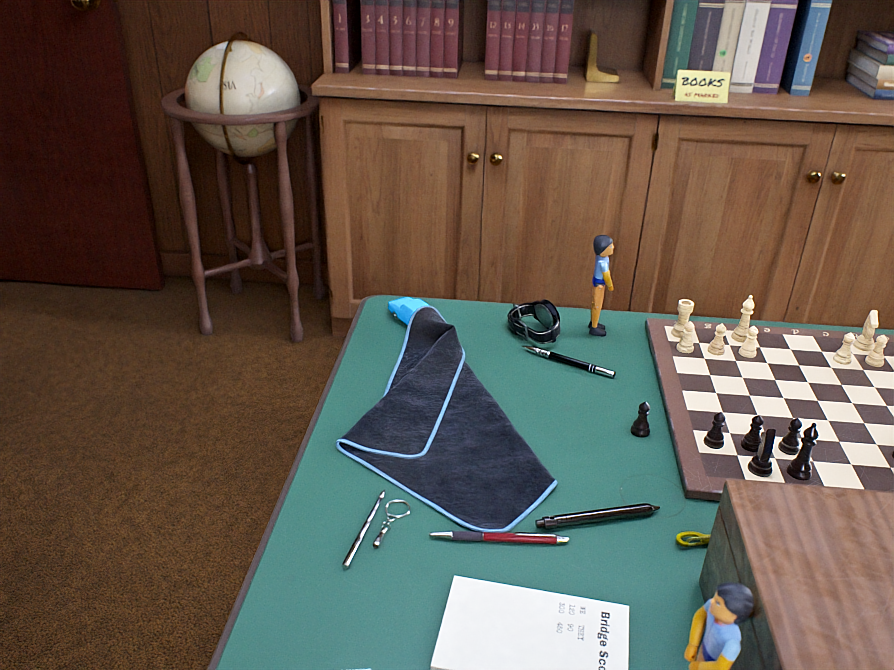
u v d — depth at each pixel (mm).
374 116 2130
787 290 2267
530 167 2160
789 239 2191
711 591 707
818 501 668
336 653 673
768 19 2048
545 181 2176
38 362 2349
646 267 2273
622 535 803
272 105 2177
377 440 915
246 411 2167
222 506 1844
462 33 2280
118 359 2375
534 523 814
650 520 822
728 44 2087
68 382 2264
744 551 623
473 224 2257
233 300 2716
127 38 2467
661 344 1104
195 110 2180
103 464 1961
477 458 895
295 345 2472
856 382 1034
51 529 1766
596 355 1102
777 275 2247
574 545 789
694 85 2035
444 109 2103
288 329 2556
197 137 2606
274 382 2292
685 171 2128
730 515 667
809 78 2102
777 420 956
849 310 2281
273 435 2079
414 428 937
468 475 870
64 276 2751
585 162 2139
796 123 2035
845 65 2301
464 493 847
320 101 2142
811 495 674
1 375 2285
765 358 1080
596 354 1104
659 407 998
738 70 2113
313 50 2432
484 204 2224
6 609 1575
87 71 2383
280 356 2414
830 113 1997
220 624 1558
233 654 669
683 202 2169
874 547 623
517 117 2095
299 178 2643
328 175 2225
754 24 2053
